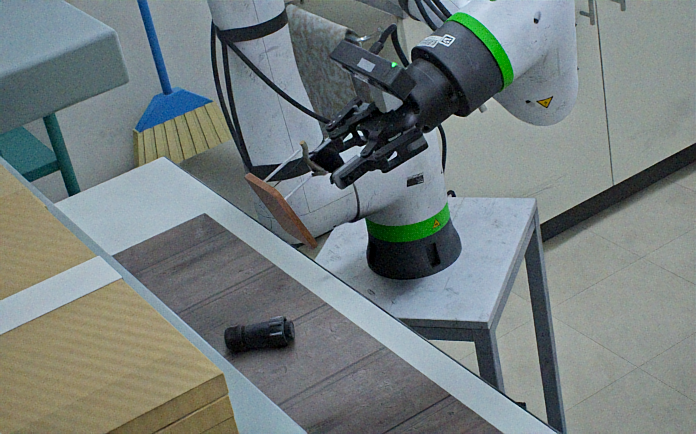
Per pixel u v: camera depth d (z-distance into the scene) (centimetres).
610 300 304.2
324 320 166.4
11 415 57.0
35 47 42.5
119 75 43.3
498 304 199.9
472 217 220.8
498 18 146.6
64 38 42.8
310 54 301.8
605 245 324.5
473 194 304.0
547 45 149.6
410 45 279.4
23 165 215.6
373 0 282.3
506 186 308.8
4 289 66.5
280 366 159.6
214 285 178.3
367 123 147.2
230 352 164.0
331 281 174.3
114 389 57.2
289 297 172.5
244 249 185.2
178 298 177.1
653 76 323.4
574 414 272.0
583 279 313.5
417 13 172.5
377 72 140.3
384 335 161.5
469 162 299.9
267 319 168.9
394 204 201.9
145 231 195.1
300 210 191.9
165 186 206.7
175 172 210.3
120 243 193.3
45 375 59.2
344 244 220.6
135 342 60.2
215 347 165.5
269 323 161.5
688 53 327.4
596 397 275.4
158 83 310.7
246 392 67.1
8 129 41.9
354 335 162.4
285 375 157.8
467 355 295.8
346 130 147.7
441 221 206.7
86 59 42.5
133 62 305.3
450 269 208.3
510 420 143.6
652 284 306.8
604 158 323.8
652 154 332.9
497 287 201.6
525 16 147.1
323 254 219.0
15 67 41.4
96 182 310.7
